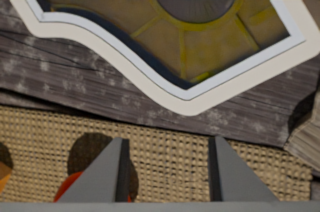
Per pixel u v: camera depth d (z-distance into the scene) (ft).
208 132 1.496
